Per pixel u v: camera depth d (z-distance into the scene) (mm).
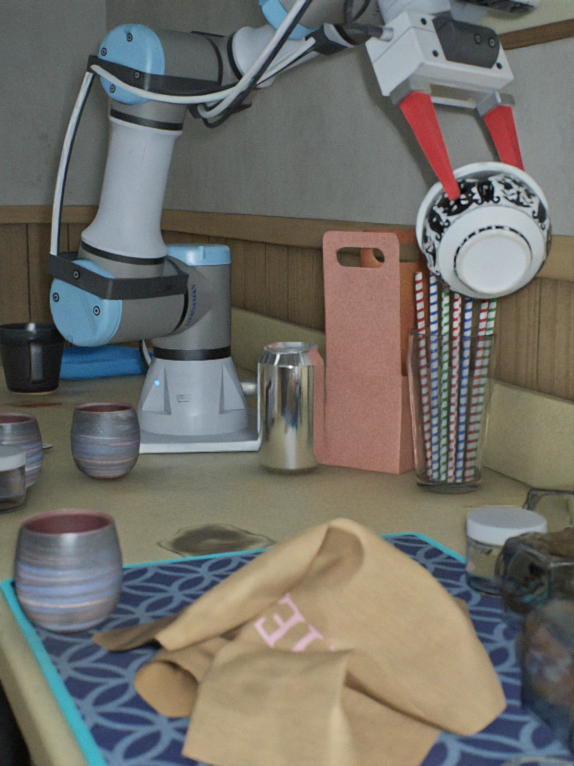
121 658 713
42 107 2647
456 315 1075
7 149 2632
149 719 632
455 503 1080
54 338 1612
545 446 1114
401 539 957
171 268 1273
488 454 1209
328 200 1606
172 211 2205
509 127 966
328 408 1220
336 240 1178
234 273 1952
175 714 634
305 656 588
